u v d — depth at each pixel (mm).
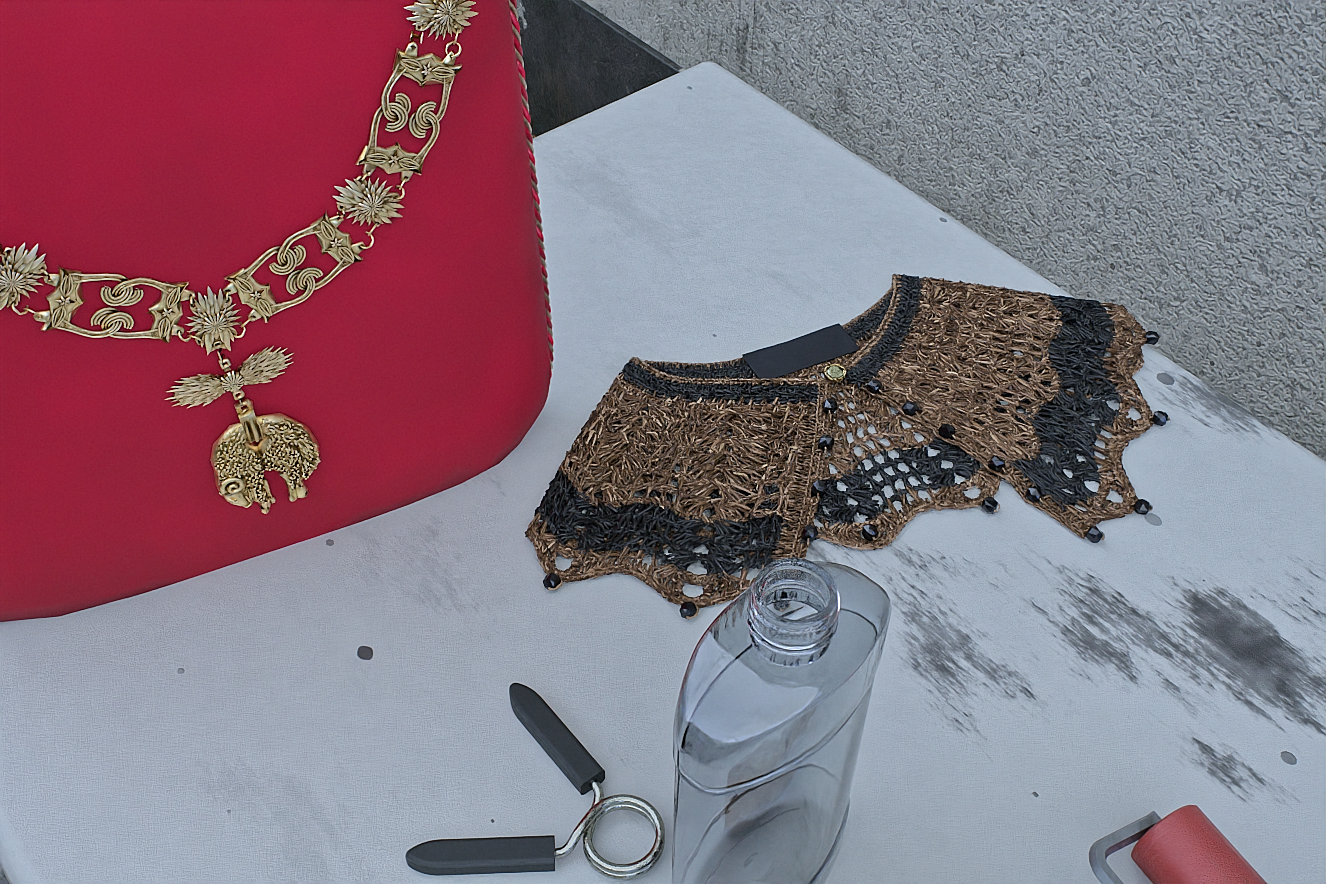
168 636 634
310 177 527
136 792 581
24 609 626
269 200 526
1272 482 703
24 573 601
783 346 761
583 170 875
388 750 595
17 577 602
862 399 738
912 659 629
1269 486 701
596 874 558
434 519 682
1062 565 666
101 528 598
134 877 556
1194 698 616
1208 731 605
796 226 839
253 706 609
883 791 584
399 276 578
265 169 517
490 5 536
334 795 581
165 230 515
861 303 792
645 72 1845
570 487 688
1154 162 1283
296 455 610
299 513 647
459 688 617
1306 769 593
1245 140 1198
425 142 544
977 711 611
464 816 575
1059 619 644
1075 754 597
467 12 523
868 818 576
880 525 677
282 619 641
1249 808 580
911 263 816
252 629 637
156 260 521
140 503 597
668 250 823
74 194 491
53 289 511
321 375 593
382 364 605
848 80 1559
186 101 488
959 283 793
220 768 589
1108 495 696
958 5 1381
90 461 571
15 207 485
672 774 589
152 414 568
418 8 508
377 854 563
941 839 569
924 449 713
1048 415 726
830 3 1524
